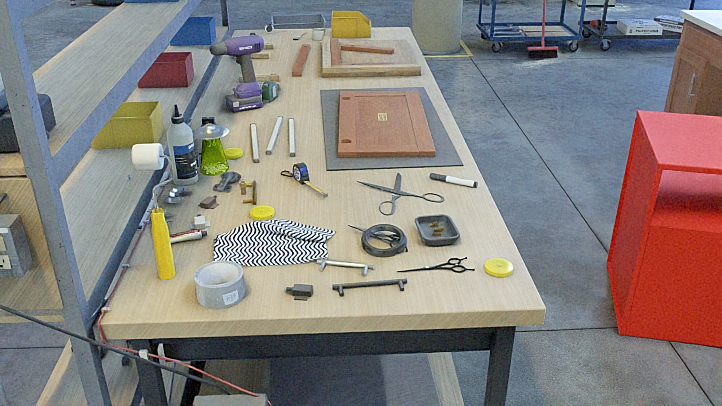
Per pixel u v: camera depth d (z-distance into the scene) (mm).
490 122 4674
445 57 6117
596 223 3419
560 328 2674
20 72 1070
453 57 6117
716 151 2368
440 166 1948
